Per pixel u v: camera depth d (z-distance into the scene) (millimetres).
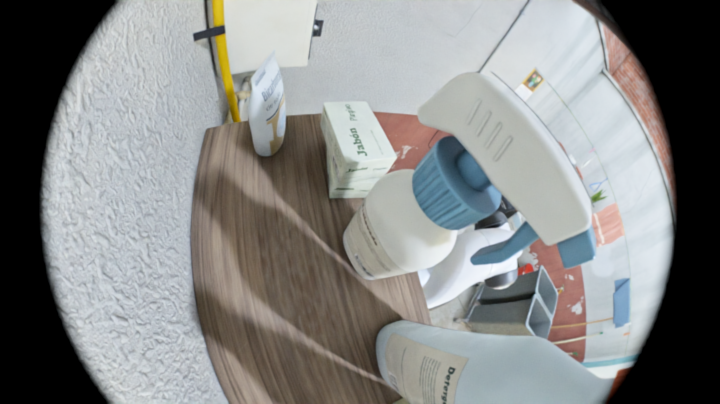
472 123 63
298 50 294
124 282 62
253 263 205
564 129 1227
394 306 225
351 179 225
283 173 261
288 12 209
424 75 813
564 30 324
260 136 226
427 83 867
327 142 239
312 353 178
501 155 57
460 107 64
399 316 220
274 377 152
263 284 198
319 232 241
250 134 274
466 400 57
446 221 88
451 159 81
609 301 629
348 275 228
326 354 181
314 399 150
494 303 1415
